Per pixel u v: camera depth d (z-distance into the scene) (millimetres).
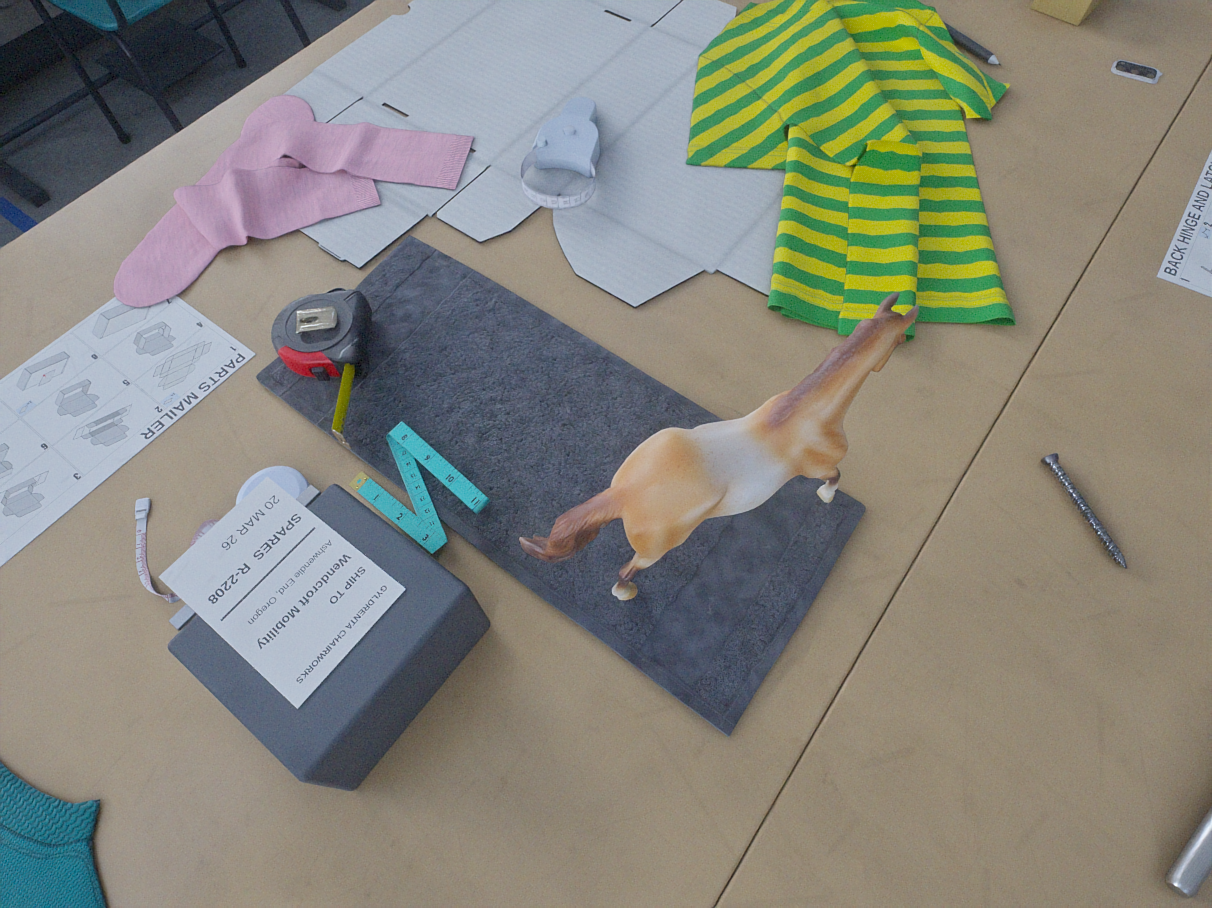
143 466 517
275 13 2294
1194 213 597
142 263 609
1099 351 536
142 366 559
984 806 395
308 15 2283
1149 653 431
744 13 751
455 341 556
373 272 594
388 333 562
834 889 378
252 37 2236
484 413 523
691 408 519
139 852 399
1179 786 397
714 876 383
